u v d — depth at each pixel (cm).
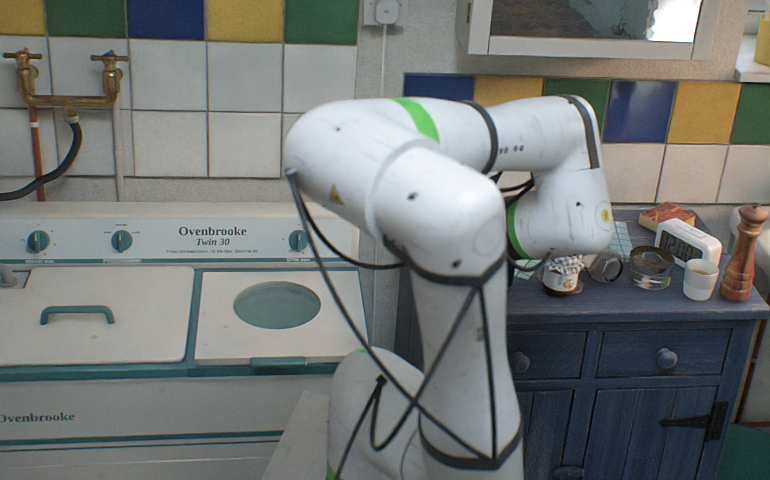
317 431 161.7
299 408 166.4
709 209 240.0
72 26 197.6
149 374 179.4
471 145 125.0
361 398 133.8
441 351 104.2
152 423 184.5
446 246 101.6
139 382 180.2
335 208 111.0
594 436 208.6
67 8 195.9
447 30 210.6
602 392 203.7
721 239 244.3
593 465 212.1
